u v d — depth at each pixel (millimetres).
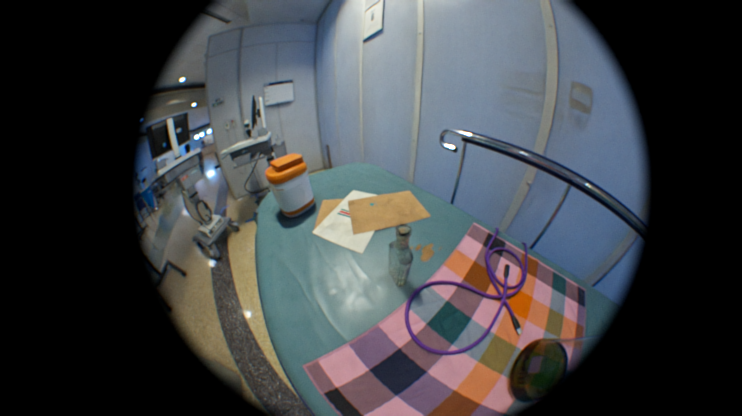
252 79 1040
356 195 506
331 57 1138
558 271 183
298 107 1751
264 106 1370
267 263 234
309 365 85
